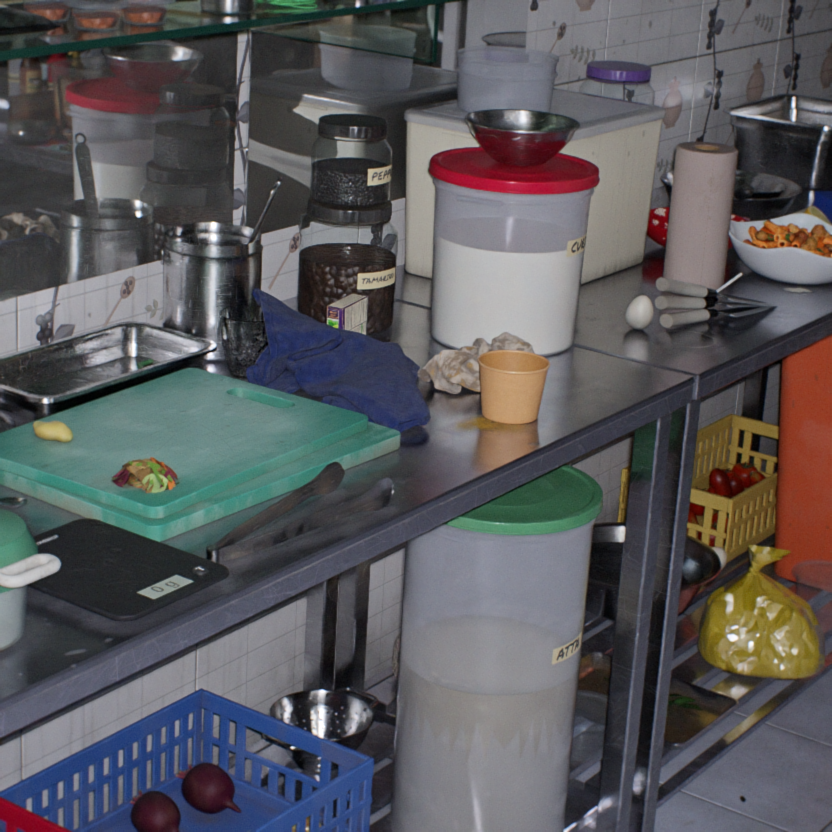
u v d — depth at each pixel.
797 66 4.551
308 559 2.179
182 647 2.032
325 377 2.709
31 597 2.041
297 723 3.389
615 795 3.068
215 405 2.534
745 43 4.306
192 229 2.880
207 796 2.997
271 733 3.024
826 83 4.705
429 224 3.273
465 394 2.742
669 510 2.993
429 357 2.894
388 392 2.613
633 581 2.953
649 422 2.794
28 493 2.302
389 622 3.671
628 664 2.995
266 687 3.394
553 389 2.784
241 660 3.316
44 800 2.986
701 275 3.311
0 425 2.483
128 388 2.579
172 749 3.072
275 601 2.148
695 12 4.085
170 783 3.076
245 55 2.958
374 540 2.280
